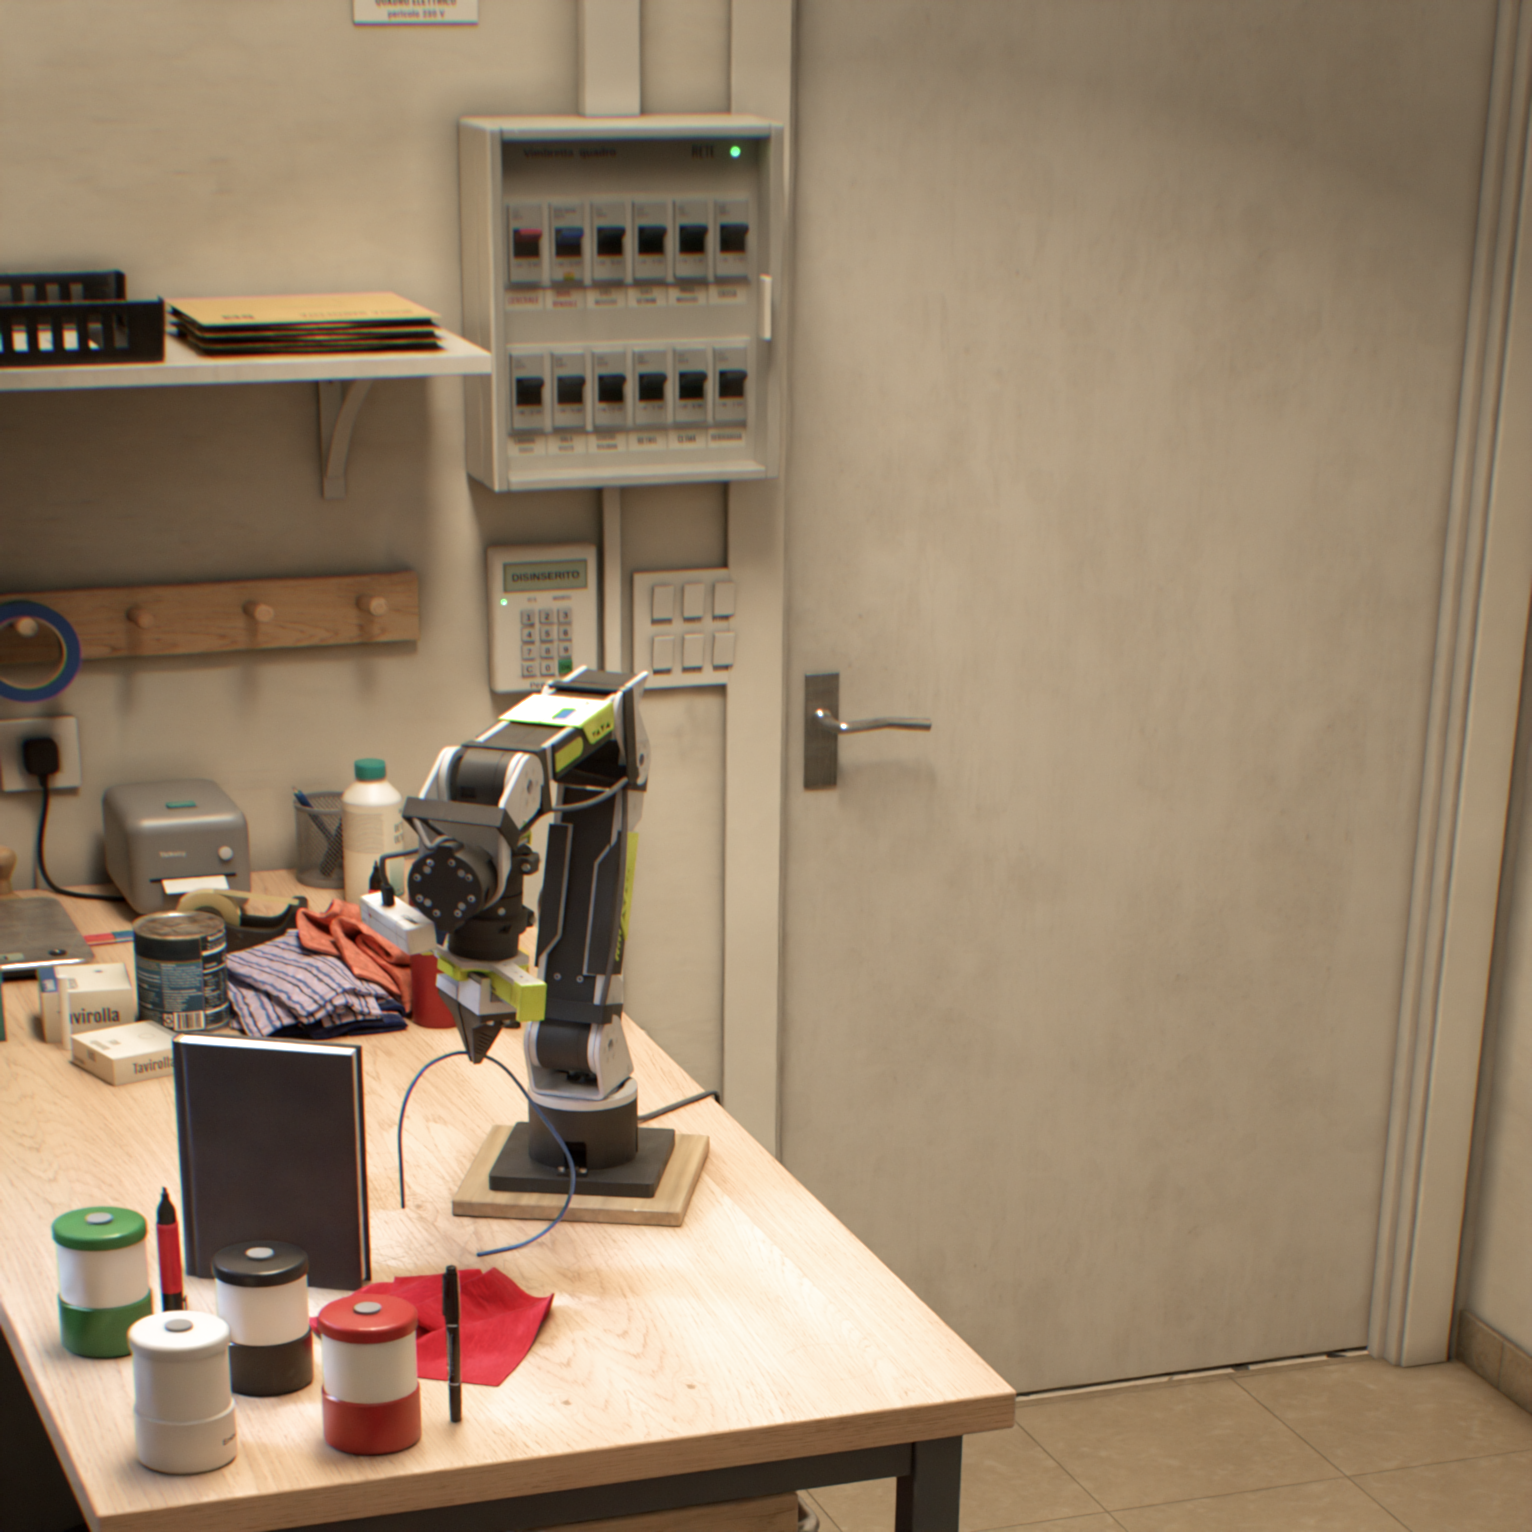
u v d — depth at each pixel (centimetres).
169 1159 324.6
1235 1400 486.6
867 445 419.7
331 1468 266.6
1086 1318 484.1
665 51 386.4
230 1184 294.9
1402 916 473.3
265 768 406.0
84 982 354.0
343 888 403.2
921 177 408.0
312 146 378.3
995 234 413.9
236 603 394.7
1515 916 470.7
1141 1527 450.8
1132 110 413.0
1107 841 453.4
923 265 412.5
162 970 352.0
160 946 350.8
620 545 407.1
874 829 441.6
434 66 379.0
